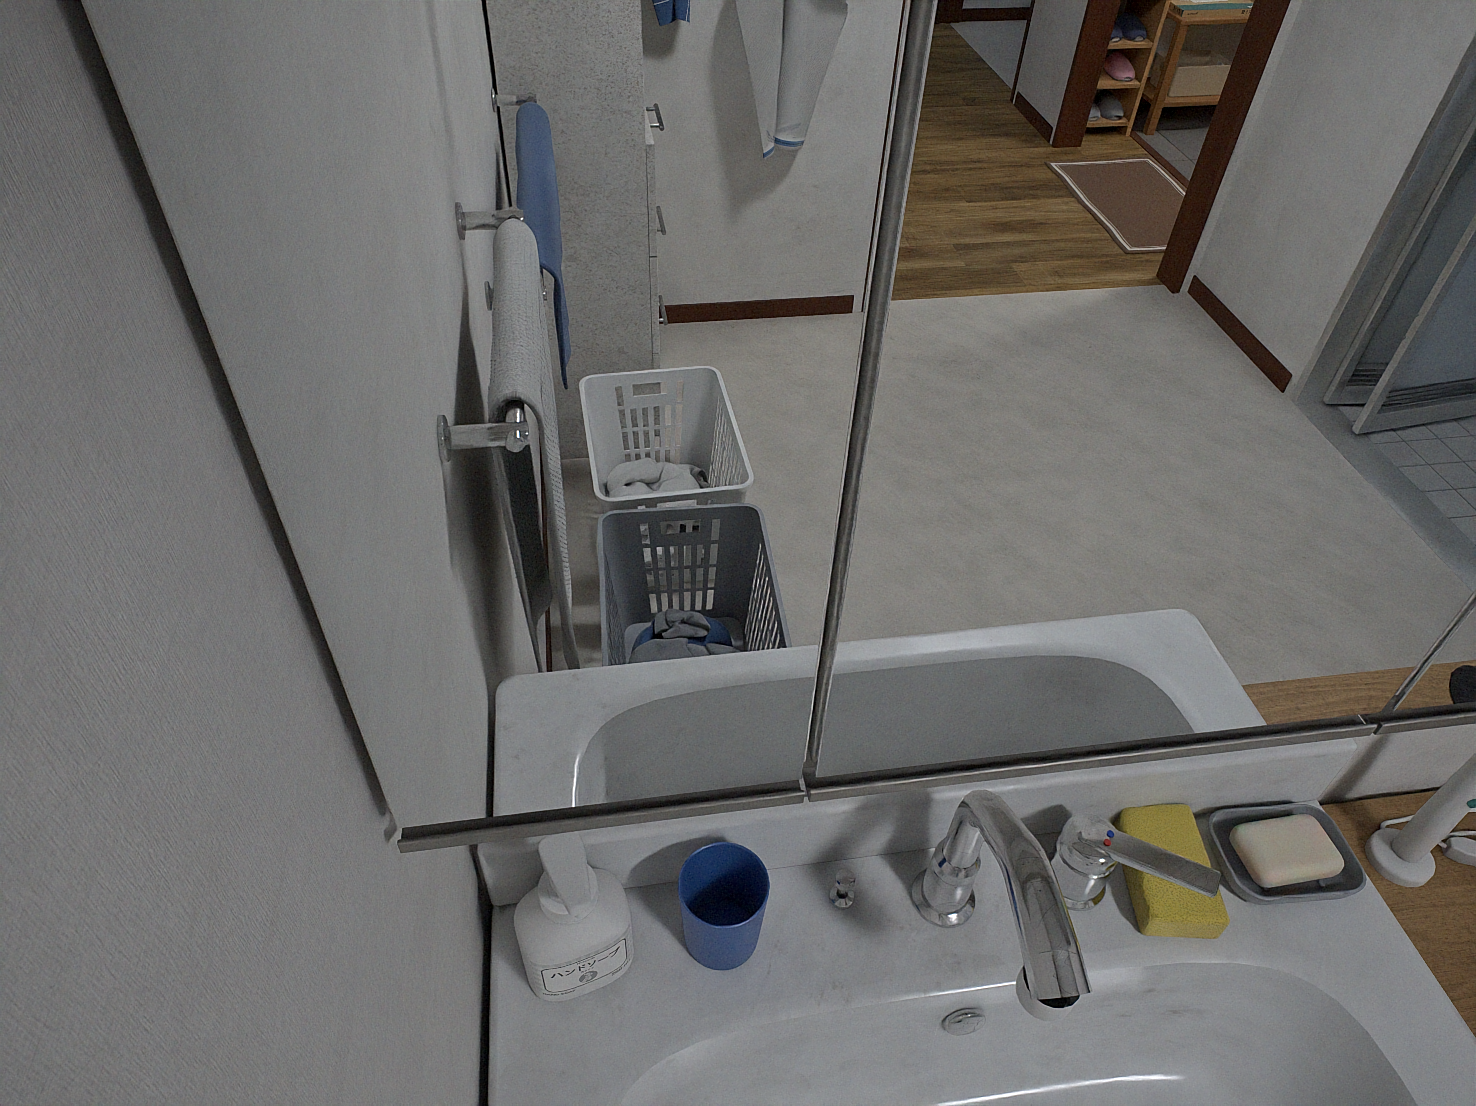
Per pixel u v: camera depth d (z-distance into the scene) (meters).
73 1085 0.220
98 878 0.236
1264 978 0.835
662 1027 0.774
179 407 0.306
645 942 0.821
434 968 0.622
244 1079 0.313
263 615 0.364
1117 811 0.893
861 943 0.826
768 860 0.857
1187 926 0.822
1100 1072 0.894
